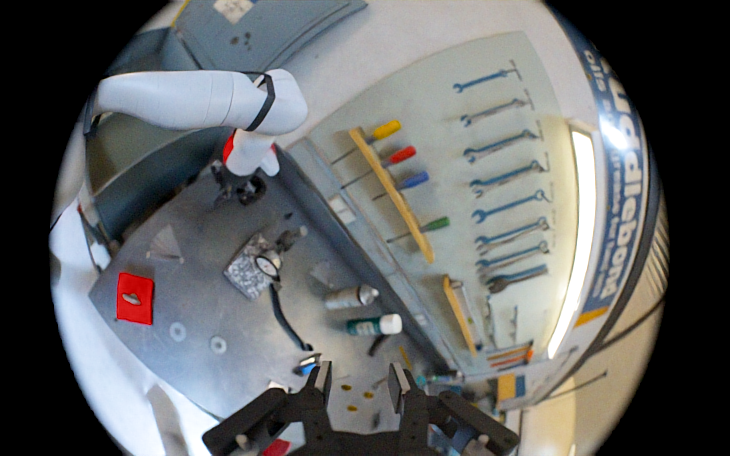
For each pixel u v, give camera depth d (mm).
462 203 572
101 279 150
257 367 431
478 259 685
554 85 221
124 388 150
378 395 770
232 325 419
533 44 164
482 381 1662
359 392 689
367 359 792
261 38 319
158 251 301
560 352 1001
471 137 435
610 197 290
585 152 247
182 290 337
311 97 494
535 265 608
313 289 680
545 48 147
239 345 415
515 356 1110
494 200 526
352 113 487
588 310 636
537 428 3564
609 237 370
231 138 267
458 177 524
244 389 375
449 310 926
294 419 81
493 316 871
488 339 1022
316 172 629
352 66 406
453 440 64
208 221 433
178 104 93
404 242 738
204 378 306
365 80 430
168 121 99
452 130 442
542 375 1386
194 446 240
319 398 86
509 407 3022
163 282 299
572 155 325
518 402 2556
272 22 279
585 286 449
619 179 219
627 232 281
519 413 4852
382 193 635
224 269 446
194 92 99
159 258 297
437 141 477
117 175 181
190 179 688
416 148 509
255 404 70
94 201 129
